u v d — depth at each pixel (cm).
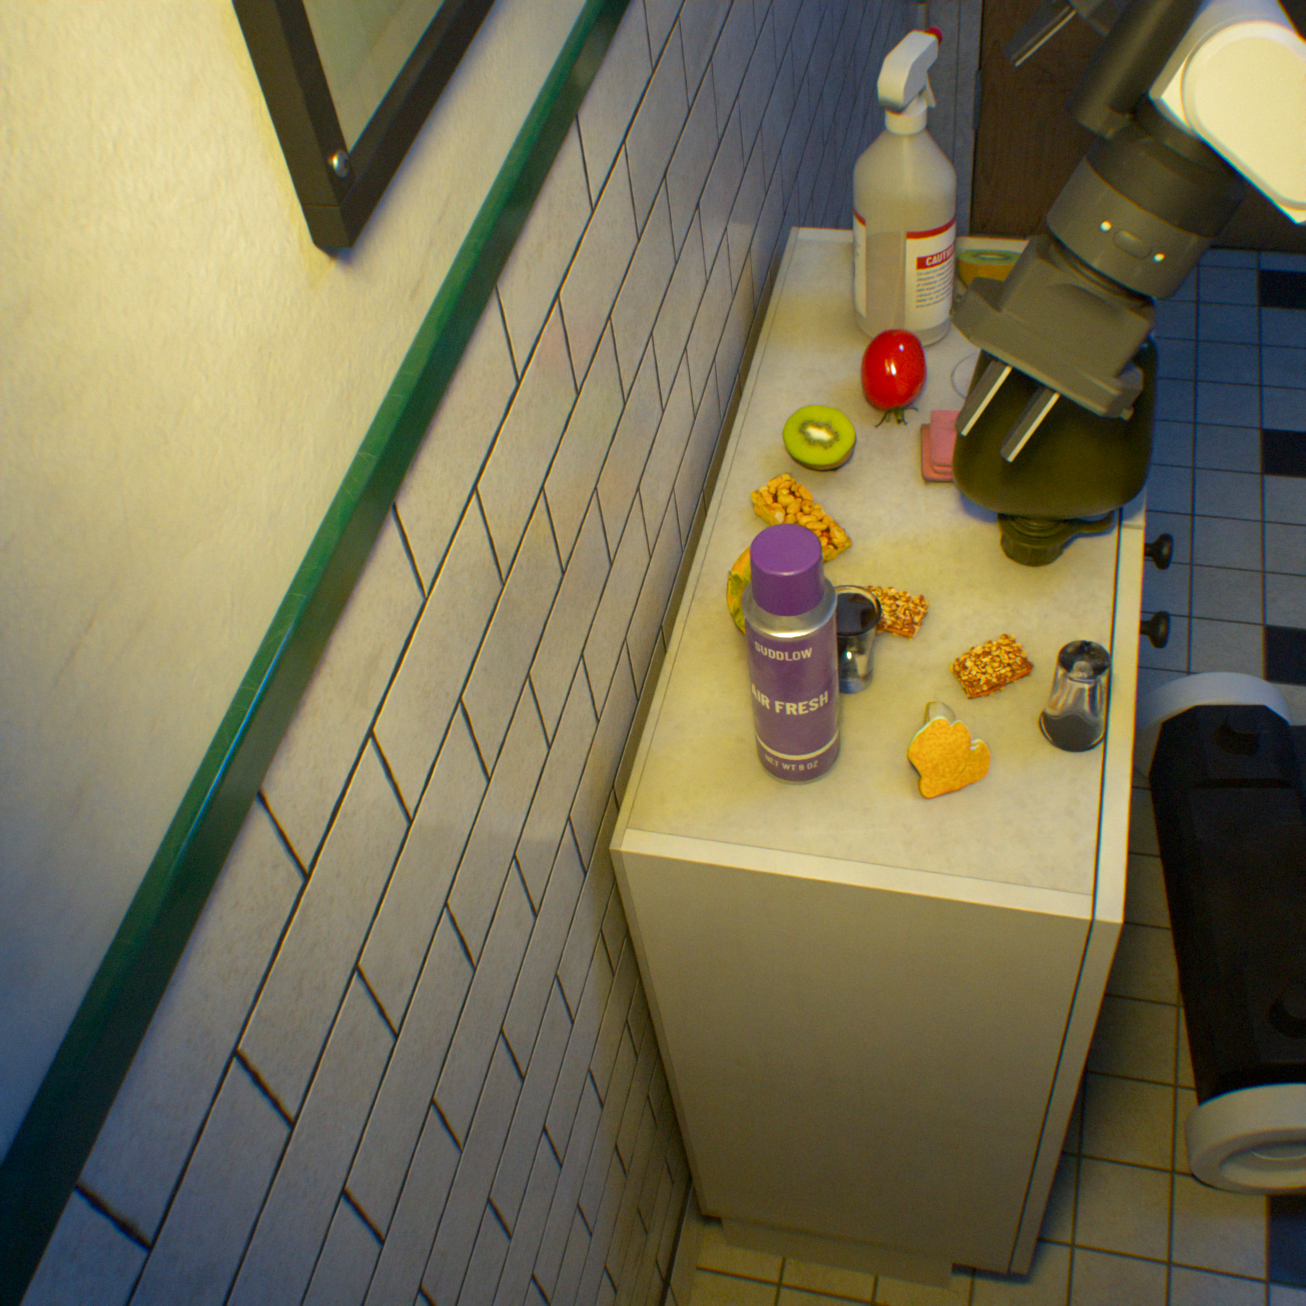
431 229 66.4
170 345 47.7
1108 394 89.5
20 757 42.7
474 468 74.1
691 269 113.1
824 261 140.8
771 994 115.0
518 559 82.1
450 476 71.2
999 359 91.6
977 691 107.0
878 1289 163.2
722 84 116.0
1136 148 81.2
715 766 106.4
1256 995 157.5
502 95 72.7
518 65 74.3
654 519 110.9
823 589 92.3
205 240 48.9
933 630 112.1
